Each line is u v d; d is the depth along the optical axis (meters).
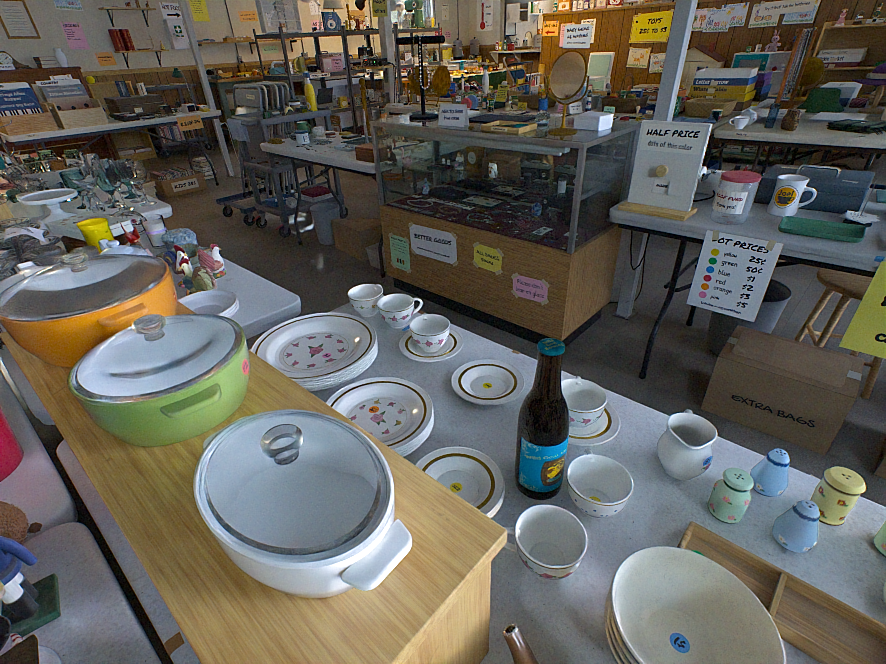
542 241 2.125
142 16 6.485
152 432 0.492
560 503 0.697
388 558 0.337
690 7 1.823
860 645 0.526
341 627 0.352
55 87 4.276
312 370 0.957
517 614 0.569
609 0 6.440
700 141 1.575
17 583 0.568
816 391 1.630
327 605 0.366
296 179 3.477
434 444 0.808
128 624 0.582
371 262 3.346
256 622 0.358
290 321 1.094
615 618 0.467
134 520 0.440
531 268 2.164
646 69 6.458
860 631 0.538
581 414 0.771
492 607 0.577
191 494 0.462
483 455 0.745
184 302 1.224
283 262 3.413
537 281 2.171
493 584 0.600
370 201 4.607
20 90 4.103
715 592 0.513
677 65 1.924
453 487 0.710
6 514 0.650
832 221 1.589
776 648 0.449
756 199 1.776
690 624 0.509
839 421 1.626
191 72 7.101
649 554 0.528
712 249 1.615
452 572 0.383
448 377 0.965
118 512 0.449
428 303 2.794
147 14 6.424
